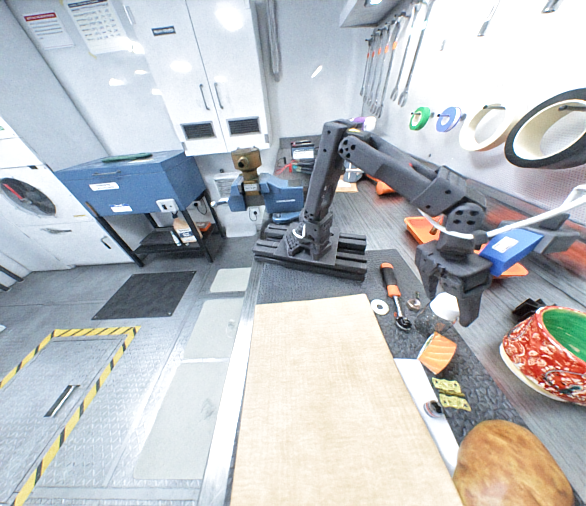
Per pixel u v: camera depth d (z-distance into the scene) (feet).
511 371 0.773
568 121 1.003
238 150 1.702
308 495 0.556
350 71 4.115
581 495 0.532
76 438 2.756
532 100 1.108
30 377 3.494
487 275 0.643
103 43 3.841
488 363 0.802
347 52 3.931
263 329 0.989
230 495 0.577
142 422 2.839
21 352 3.906
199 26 3.077
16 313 4.762
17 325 4.468
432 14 1.865
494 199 1.382
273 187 1.786
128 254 5.428
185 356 3.558
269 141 4.259
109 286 5.266
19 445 2.747
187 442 2.620
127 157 4.214
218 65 3.384
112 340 3.950
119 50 3.908
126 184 4.024
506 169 1.267
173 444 2.616
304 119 4.713
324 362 0.837
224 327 3.968
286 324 0.997
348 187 2.484
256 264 1.433
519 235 0.604
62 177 3.922
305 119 4.713
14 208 4.570
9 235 5.112
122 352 3.722
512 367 0.770
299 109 4.577
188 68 3.410
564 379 0.615
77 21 3.646
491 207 1.386
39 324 4.432
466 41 1.485
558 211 0.439
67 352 3.822
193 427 2.741
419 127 1.892
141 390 3.176
